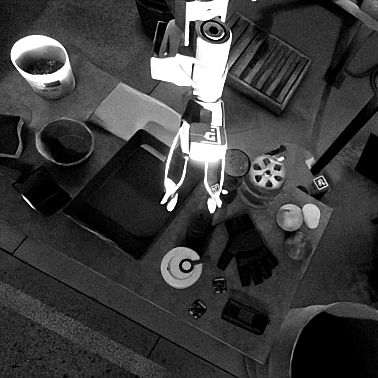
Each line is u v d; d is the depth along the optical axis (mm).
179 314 810
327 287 1600
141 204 856
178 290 825
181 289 828
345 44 2113
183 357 1348
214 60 398
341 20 2167
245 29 1855
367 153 1912
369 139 1938
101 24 1694
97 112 899
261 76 1849
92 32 1667
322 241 1665
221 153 467
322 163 1471
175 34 404
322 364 1469
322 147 1832
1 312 1232
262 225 934
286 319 1100
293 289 904
